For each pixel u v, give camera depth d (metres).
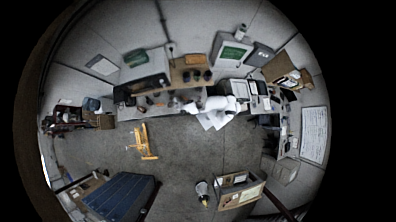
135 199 1.408
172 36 0.545
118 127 2.600
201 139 2.214
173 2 0.191
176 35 0.534
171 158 2.365
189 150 2.277
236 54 0.561
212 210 2.233
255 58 0.552
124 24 0.316
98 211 0.825
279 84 0.669
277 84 0.705
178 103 0.996
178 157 2.333
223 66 0.824
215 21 0.325
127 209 1.095
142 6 0.196
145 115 1.447
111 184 1.824
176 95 1.350
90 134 2.911
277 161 1.202
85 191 1.556
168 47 0.649
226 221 2.134
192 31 0.480
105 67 0.761
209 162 2.204
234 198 1.210
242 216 1.992
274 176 1.134
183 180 2.345
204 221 2.300
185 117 2.252
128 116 1.503
